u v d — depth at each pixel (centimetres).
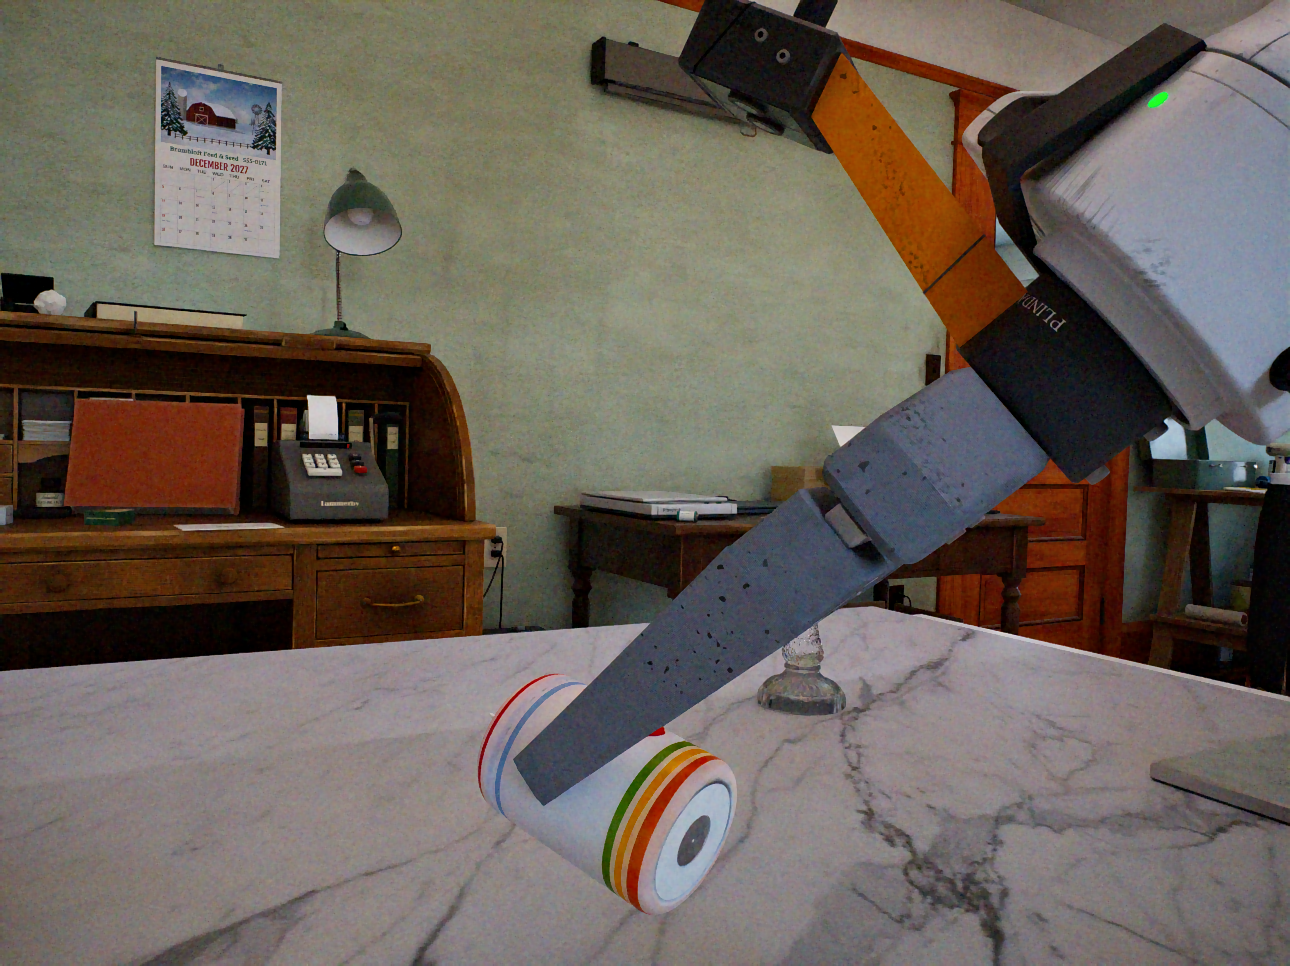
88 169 226.6
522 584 285.4
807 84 26.9
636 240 298.9
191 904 40.2
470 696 73.6
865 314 346.0
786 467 311.7
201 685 74.6
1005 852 47.7
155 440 193.2
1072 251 24.2
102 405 192.7
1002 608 294.1
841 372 341.7
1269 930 40.6
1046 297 25.0
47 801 50.7
